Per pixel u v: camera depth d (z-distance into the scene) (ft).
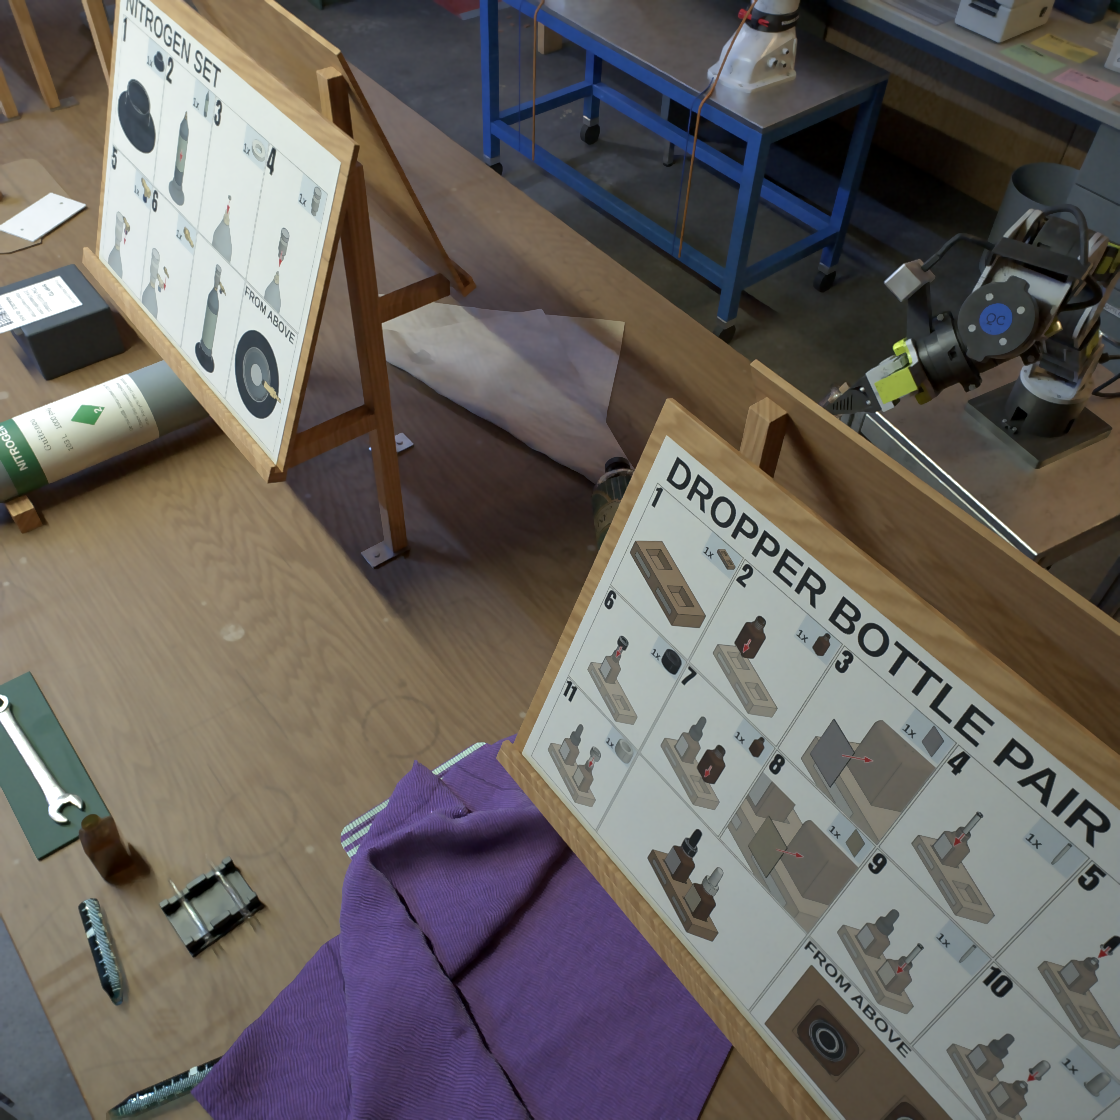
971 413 5.044
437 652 3.802
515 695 3.695
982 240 3.299
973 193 11.297
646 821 2.468
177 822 3.353
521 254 5.408
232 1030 2.962
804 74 8.567
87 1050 2.920
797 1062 2.267
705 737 2.290
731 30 9.041
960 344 3.245
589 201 11.078
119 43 3.650
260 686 3.686
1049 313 3.035
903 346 3.345
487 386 4.731
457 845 3.201
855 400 3.410
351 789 3.443
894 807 1.983
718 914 2.356
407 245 4.242
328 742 3.552
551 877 3.252
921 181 11.520
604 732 2.518
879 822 2.012
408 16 13.718
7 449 3.970
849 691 2.007
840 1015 2.162
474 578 4.028
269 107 3.067
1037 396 4.776
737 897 2.306
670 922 2.471
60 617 3.850
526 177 11.339
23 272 5.164
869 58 11.561
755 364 2.289
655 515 2.279
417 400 4.669
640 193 11.208
